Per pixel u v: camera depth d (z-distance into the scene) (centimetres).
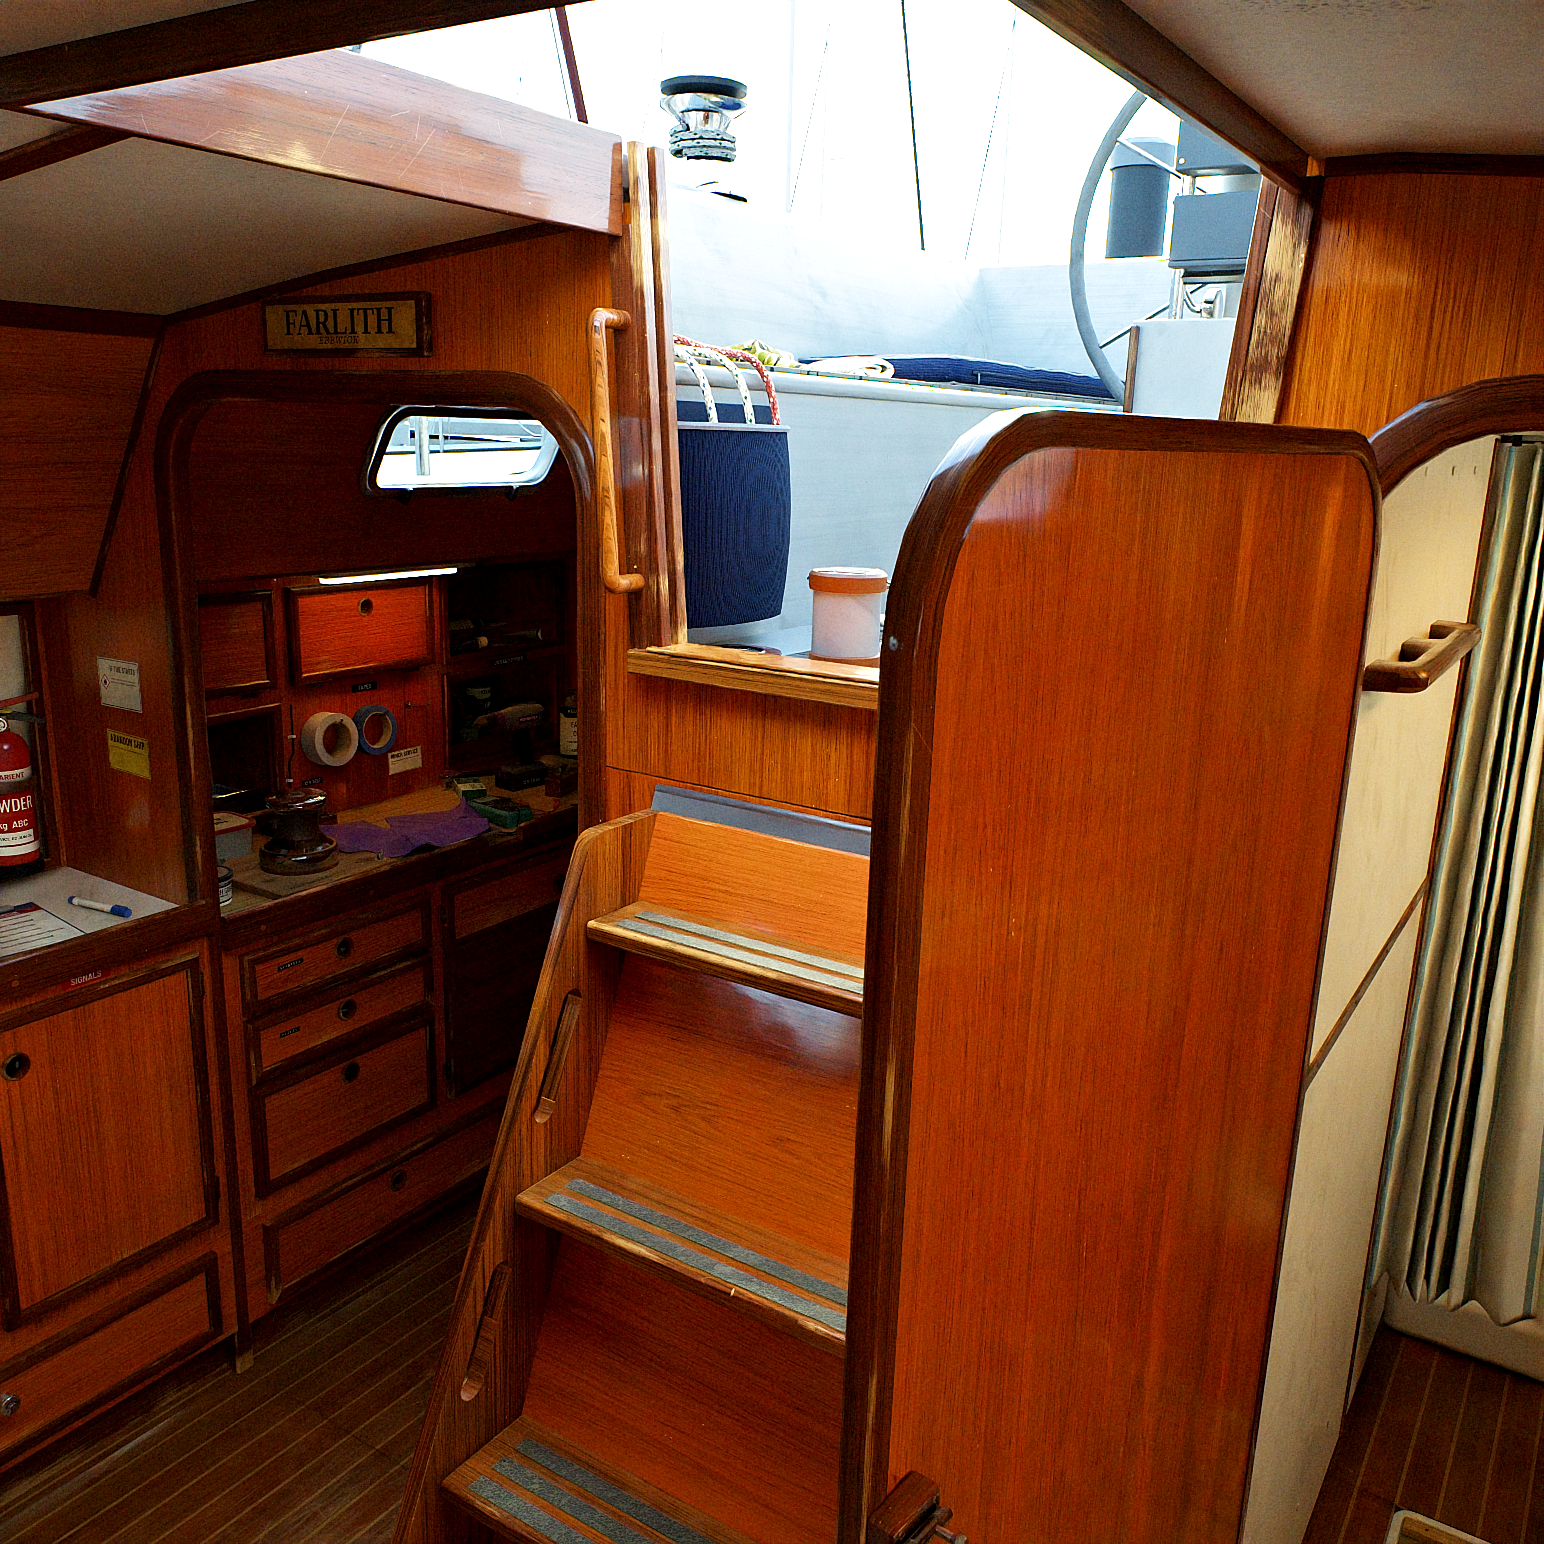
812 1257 142.8
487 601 371.2
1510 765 209.2
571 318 162.5
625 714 169.6
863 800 152.6
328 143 120.0
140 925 216.3
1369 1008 178.9
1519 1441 243.4
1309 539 102.1
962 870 69.5
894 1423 74.7
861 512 212.1
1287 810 109.7
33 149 119.0
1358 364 116.7
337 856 262.8
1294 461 96.6
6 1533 213.1
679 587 164.1
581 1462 152.9
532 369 167.3
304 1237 256.4
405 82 125.8
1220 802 97.3
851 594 158.5
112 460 215.2
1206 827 96.0
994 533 66.0
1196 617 87.7
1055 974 80.6
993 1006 75.0
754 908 155.0
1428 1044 225.2
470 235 166.6
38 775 242.8
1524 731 202.3
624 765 171.2
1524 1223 220.1
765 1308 134.8
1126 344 314.3
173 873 232.0
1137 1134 96.2
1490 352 111.1
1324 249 116.4
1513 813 207.6
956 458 64.1
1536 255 108.1
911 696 62.7
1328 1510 226.2
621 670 168.6
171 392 207.4
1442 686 189.5
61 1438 225.3
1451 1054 220.0
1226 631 92.2
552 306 163.7
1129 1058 92.4
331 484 254.2
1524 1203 218.9
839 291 273.1
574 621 357.4
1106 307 316.5
